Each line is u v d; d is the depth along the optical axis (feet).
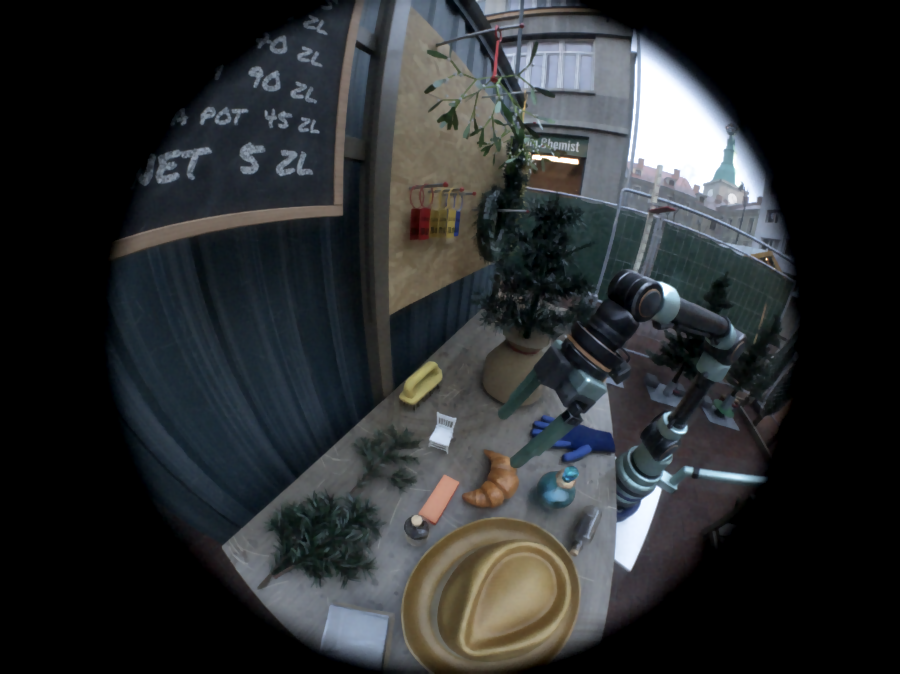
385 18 0.656
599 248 11.453
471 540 0.997
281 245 1.366
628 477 1.391
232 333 1.234
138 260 0.576
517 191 3.023
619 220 10.264
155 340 0.748
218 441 1.196
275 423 1.703
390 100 0.978
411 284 1.916
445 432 1.570
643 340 9.935
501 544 0.763
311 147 0.796
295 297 1.656
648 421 5.162
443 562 0.881
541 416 1.902
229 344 1.226
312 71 0.590
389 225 1.451
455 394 2.085
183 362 0.932
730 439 4.065
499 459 1.367
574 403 0.702
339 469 1.300
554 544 0.929
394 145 1.207
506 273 1.690
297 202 0.858
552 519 1.104
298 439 1.986
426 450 1.537
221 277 1.076
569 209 1.339
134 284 0.583
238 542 0.697
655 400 5.888
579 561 0.849
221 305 1.121
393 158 1.248
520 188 2.968
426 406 1.921
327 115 0.777
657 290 0.577
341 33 0.558
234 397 1.273
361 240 1.372
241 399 1.329
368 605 0.635
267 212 0.743
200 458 1.042
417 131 1.322
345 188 1.675
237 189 0.601
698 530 2.247
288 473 1.846
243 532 0.758
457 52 1.995
